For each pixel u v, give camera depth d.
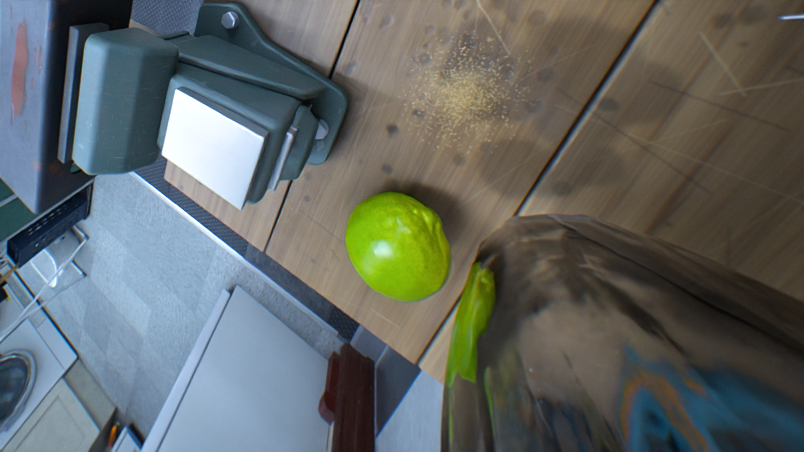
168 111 0.181
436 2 0.182
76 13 0.166
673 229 0.146
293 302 1.314
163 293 1.758
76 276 2.244
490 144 0.178
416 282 0.157
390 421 0.916
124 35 0.171
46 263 2.124
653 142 0.146
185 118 0.168
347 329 1.205
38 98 0.169
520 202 0.174
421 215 0.172
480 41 0.174
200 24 0.256
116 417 2.216
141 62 0.161
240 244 1.423
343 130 0.220
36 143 0.177
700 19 0.134
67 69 0.168
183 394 1.086
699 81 0.136
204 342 1.238
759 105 0.129
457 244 0.193
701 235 0.142
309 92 0.188
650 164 0.147
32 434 1.972
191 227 1.573
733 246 0.138
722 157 0.136
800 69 0.123
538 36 0.161
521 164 0.172
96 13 0.178
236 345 1.238
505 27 0.168
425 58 0.189
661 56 0.141
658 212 0.148
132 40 0.167
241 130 0.150
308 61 0.226
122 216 1.862
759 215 0.133
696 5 0.134
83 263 2.169
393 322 0.220
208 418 1.029
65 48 0.167
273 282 1.355
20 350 2.291
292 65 0.219
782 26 0.124
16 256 1.695
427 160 0.195
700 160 0.139
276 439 1.023
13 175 0.198
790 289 0.131
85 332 2.285
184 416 1.020
